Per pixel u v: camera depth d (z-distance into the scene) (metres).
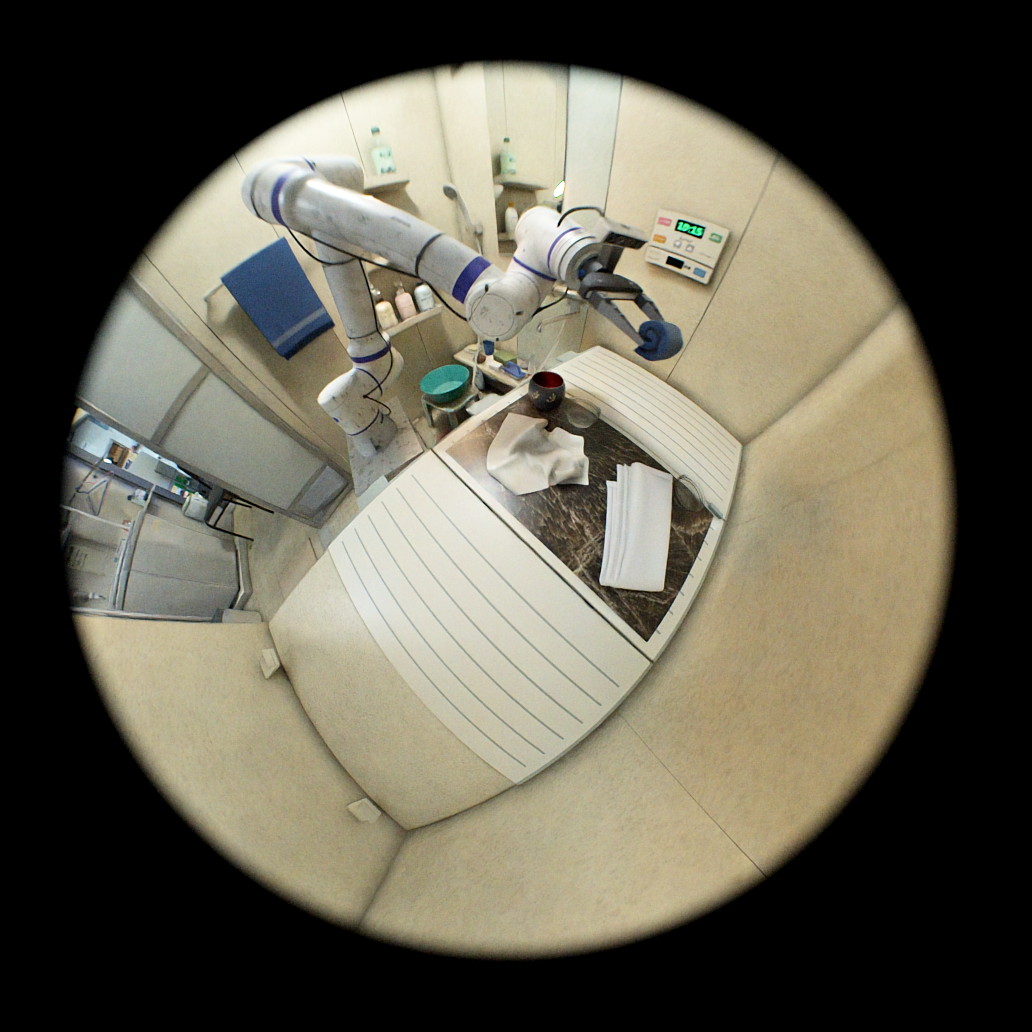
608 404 0.492
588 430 0.456
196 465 0.273
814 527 0.118
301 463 0.730
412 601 0.340
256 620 0.744
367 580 0.356
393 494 0.423
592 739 0.224
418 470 0.442
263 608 0.823
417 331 0.816
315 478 0.837
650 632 0.291
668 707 0.177
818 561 0.096
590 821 0.083
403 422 0.748
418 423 1.263
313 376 0.600
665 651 0.281
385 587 0.350
